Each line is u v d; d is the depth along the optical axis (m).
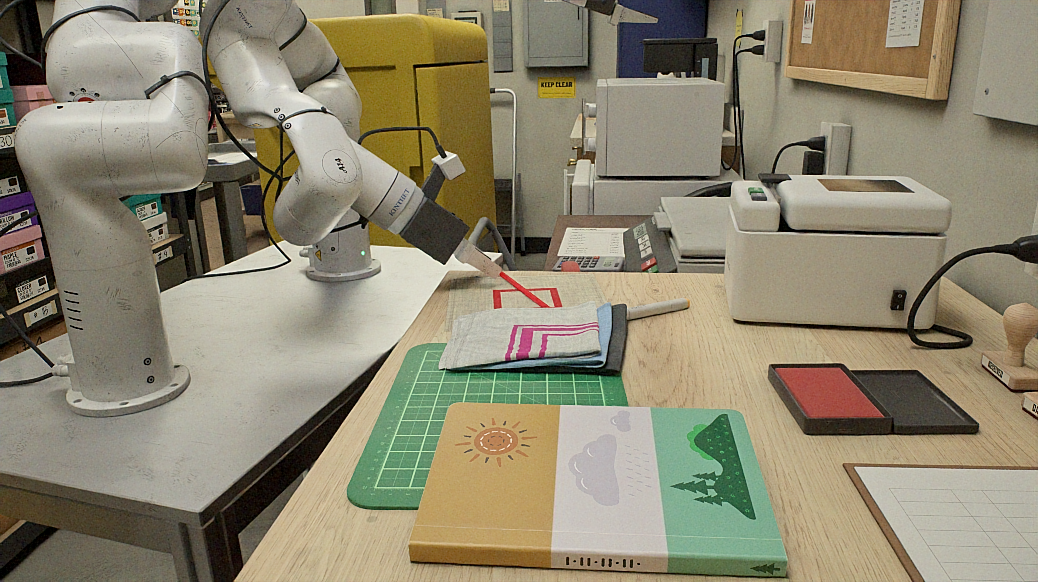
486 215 2.686
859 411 0.600
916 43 1.086
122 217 0.735
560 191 4.402
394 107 2.016
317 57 1.112
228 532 0.625
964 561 0.436
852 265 0.783
